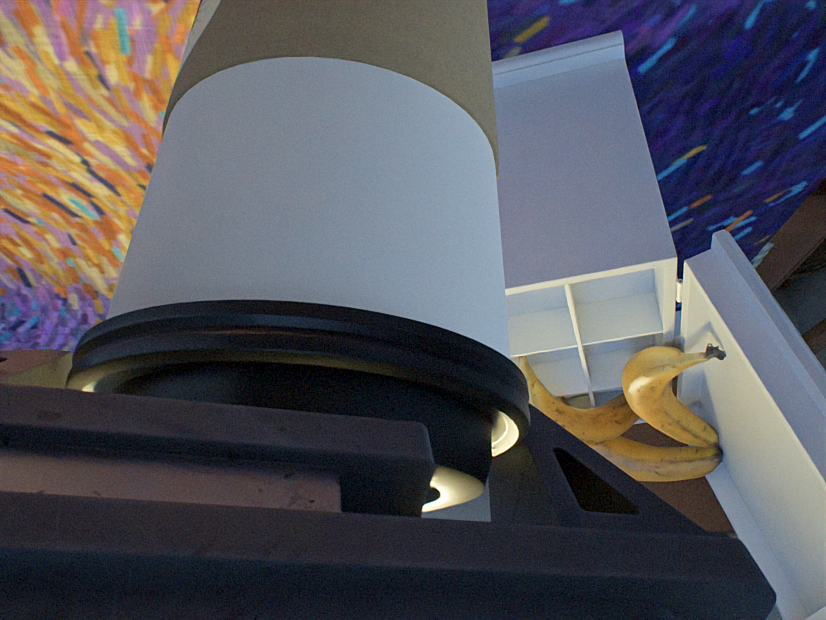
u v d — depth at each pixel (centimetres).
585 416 62.9
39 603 6.8
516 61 53.5
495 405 11.9
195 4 48.4
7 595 6.8
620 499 13.6
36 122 56.7
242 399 10.5
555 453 14.5
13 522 7.0
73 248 71.5
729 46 54.2
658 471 66.4
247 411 9.2
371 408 10.8
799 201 71.7
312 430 9.2
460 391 11.2
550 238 47.8
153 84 54.1
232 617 7.1
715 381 56.7
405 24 13.8
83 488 7.9
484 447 12.5
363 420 9.6
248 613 7.2
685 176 67.3
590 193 48.6
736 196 70.4
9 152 59.4
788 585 60.6
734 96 58.7
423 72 13.5
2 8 47.8
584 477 14.1
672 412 60.1
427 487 9.5
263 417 9.2
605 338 54.4
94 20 49.0
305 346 10.2
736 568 8.7
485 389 11.4
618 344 62.9
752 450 54.7
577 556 8.3
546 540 8.4
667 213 72.2
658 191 47.3
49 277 75.6
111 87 54.1
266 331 10.2
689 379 59.6
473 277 12.6
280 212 11.5
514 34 52.1
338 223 11.5
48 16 48.6
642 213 46.9
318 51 12.9
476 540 8.2
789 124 62.0
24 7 47.9
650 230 46.1
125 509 7.5
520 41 52.7
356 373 10.9
